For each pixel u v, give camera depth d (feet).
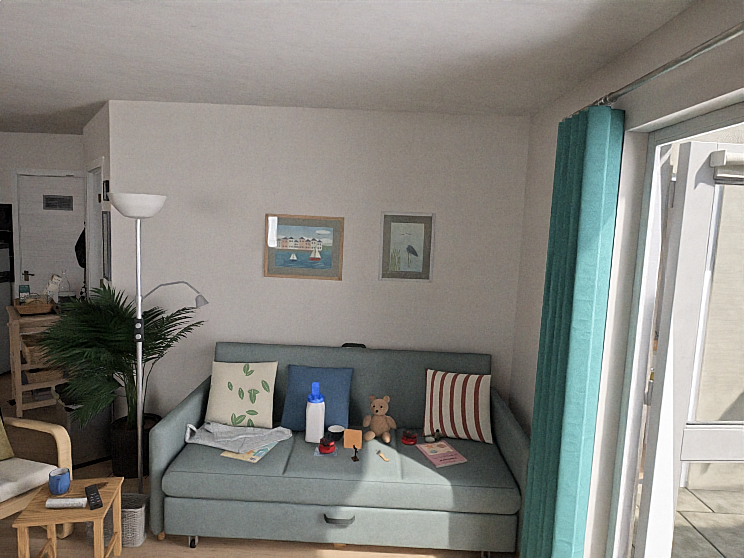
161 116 10.069
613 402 6.410
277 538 7.765
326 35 6.032
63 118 12.389
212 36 6.232
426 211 10.179
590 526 6.604
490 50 6.304
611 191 6.052
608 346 6.329
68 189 15.185
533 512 7.167
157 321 10.545
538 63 6.721
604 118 5.819
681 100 4.913
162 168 10.185
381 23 5.595
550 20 5.317
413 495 7.623
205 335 10.559
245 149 10.110
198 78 8.195
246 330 10.530
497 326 10.417
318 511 7.698
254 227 10.283
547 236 8.631
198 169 10.173
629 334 6.260
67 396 10.129
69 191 15.192
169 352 10.616
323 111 9.997
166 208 10.274
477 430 8.994
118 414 10.792
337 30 5.858
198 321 10.528
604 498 6.557
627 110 5.994
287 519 7.717
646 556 6.244
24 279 15.509
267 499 7.684
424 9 5.180
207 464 7.807
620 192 6.113
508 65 6.858
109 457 10.532
